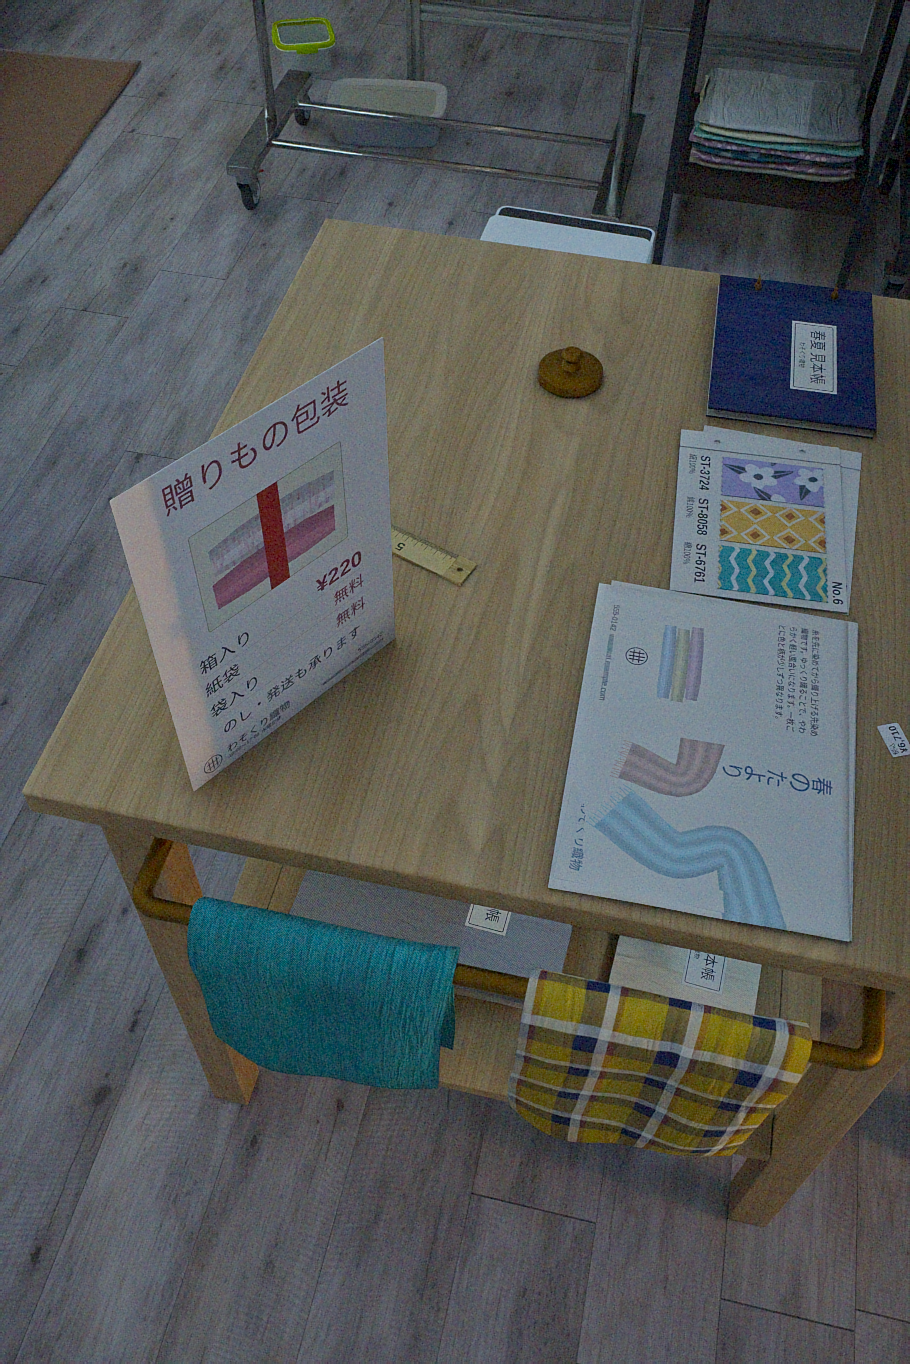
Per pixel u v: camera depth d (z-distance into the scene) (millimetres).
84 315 2477
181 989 1227
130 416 2285
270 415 725
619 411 1178
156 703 951
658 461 1134
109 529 2100
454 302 1283
